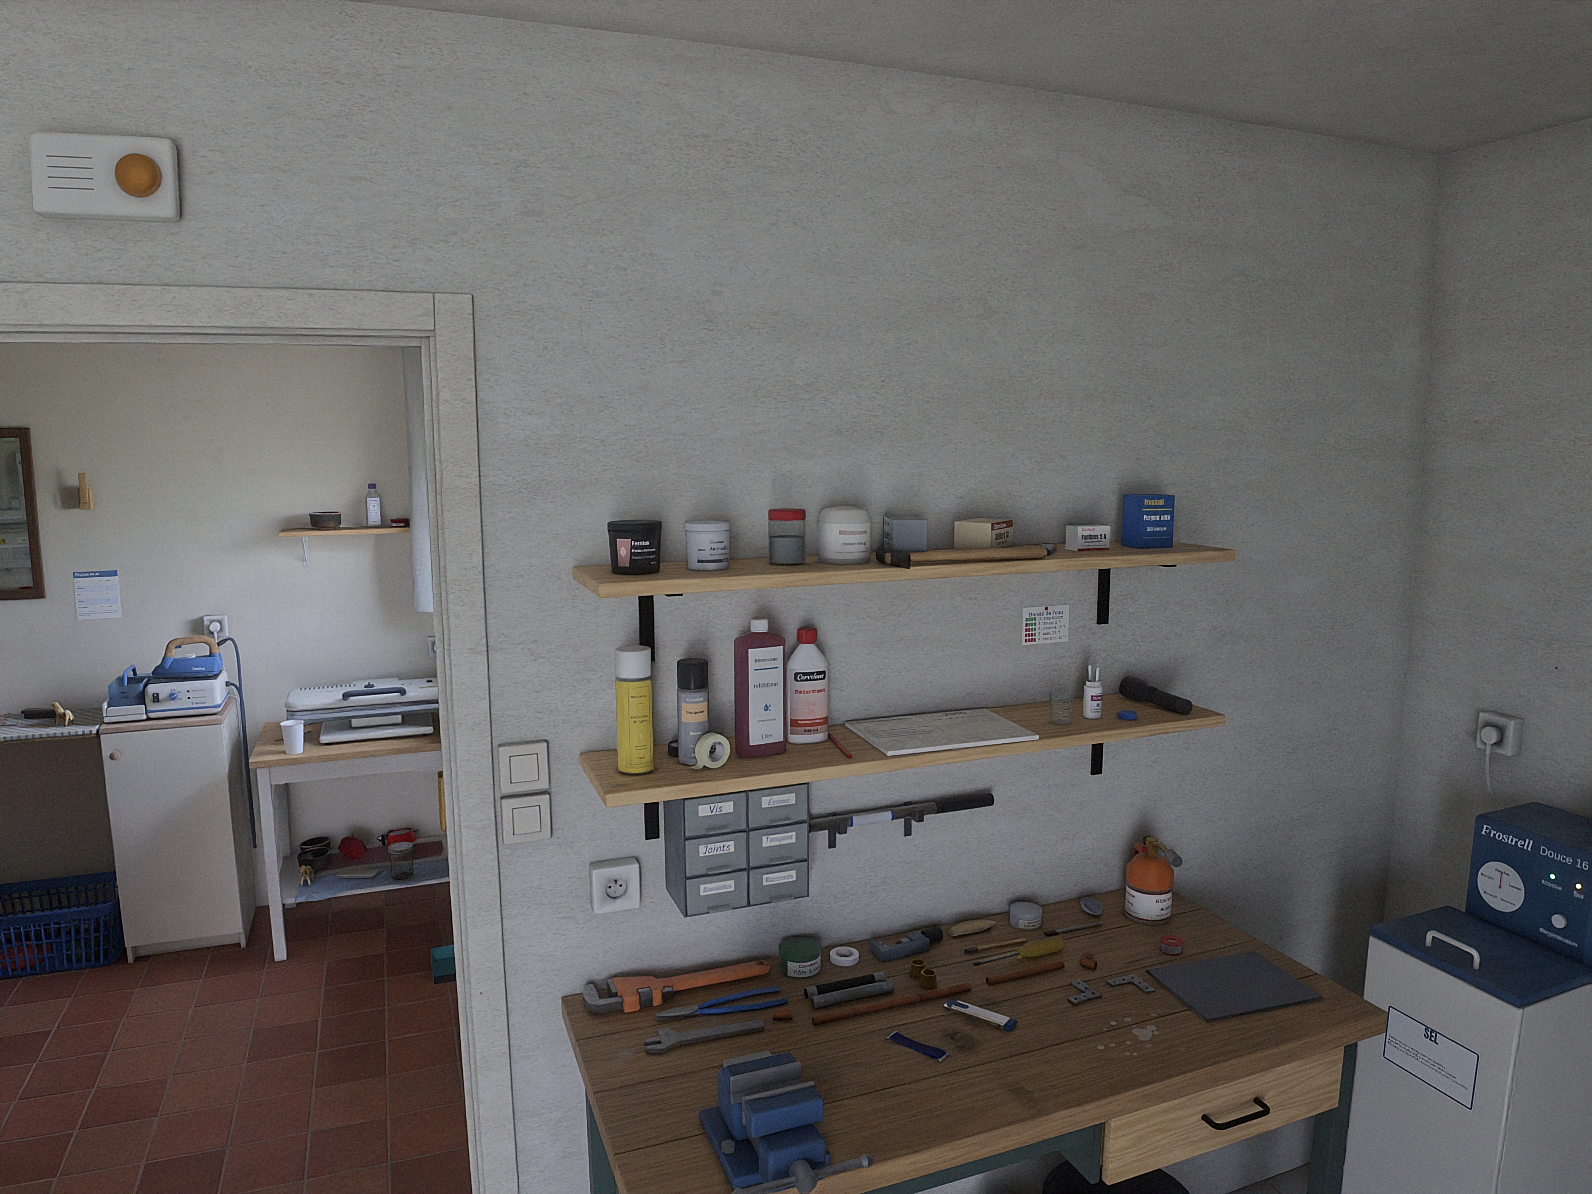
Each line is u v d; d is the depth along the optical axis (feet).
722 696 6.113
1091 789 7.186
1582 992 6.002
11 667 12.220
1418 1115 6.430
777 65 5.744
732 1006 5.818
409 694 12.657
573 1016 5.772
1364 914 8.401
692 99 5.601
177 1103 9.410
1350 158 7.322
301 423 13.061
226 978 11.717
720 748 5.592
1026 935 6.707
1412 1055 6.462
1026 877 7.083
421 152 5.152
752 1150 4.568
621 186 5.528
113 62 4.620
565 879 5.911
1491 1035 5.954
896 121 6.040
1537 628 7.191
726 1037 5.568
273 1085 9.732
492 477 5.485
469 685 5.542
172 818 11.934
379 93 5.045
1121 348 6.808
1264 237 7.124
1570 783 7.016
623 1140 4.722
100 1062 10.014
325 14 4.911
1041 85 6.272
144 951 12.200
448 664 5.520
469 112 5.207
